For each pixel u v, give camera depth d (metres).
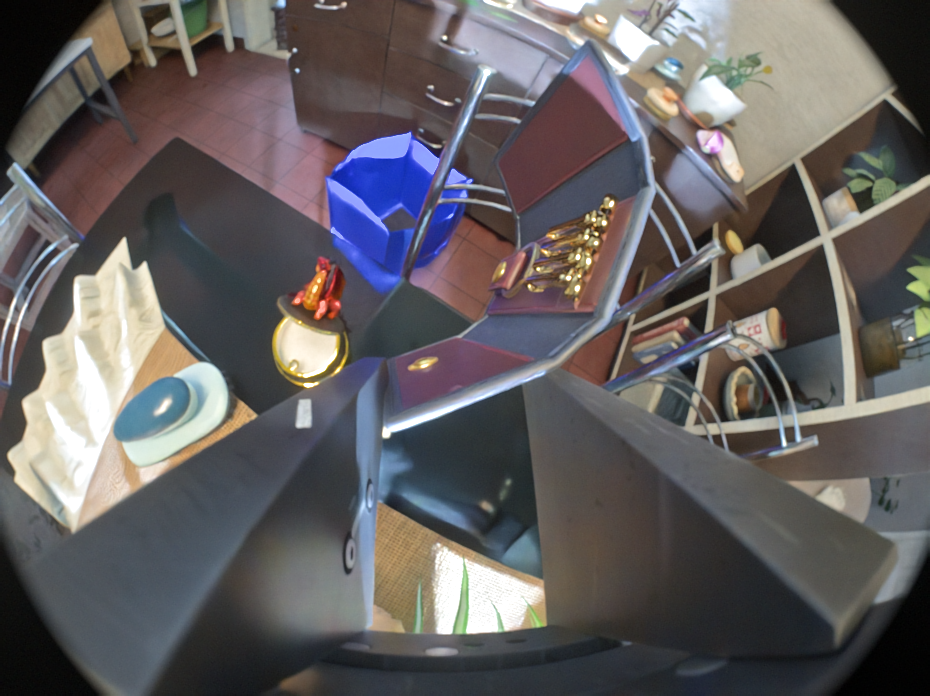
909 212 0.199
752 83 0.566
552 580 0.064
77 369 0.215
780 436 0.466
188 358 0.277
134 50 0.854
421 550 0.300
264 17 1.086
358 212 0.823
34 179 0.616
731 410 0.678
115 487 0.212
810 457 0.445
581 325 0.083
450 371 0.096
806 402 1.378
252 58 1.232
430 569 0.297
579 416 0.061
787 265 0.587
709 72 0.441
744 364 0.817
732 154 0.552
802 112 0.506
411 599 0.283
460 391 0.073
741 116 0.697
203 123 1.070
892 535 0.756
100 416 0.222
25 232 0.596
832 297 0.532
